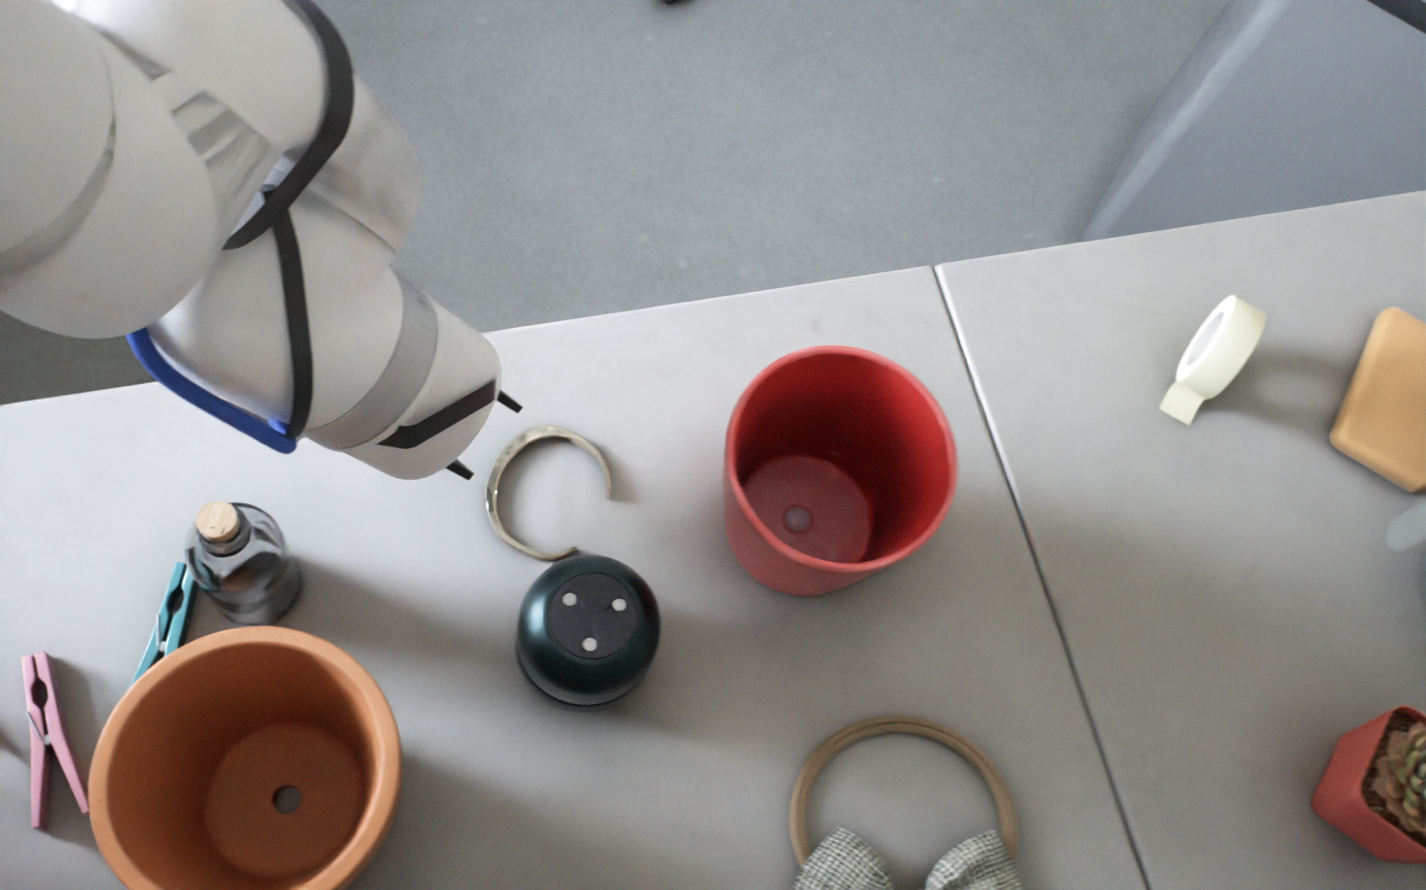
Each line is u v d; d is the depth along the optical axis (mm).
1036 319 737
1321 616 695
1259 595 694
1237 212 1641
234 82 381
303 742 577
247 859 555
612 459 661
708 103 1869
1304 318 769
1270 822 646
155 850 490
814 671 636
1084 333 739
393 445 528
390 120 467
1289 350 759
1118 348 739
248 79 385
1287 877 637
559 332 683
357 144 445
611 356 683
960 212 1871
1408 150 1442
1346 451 731
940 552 672
